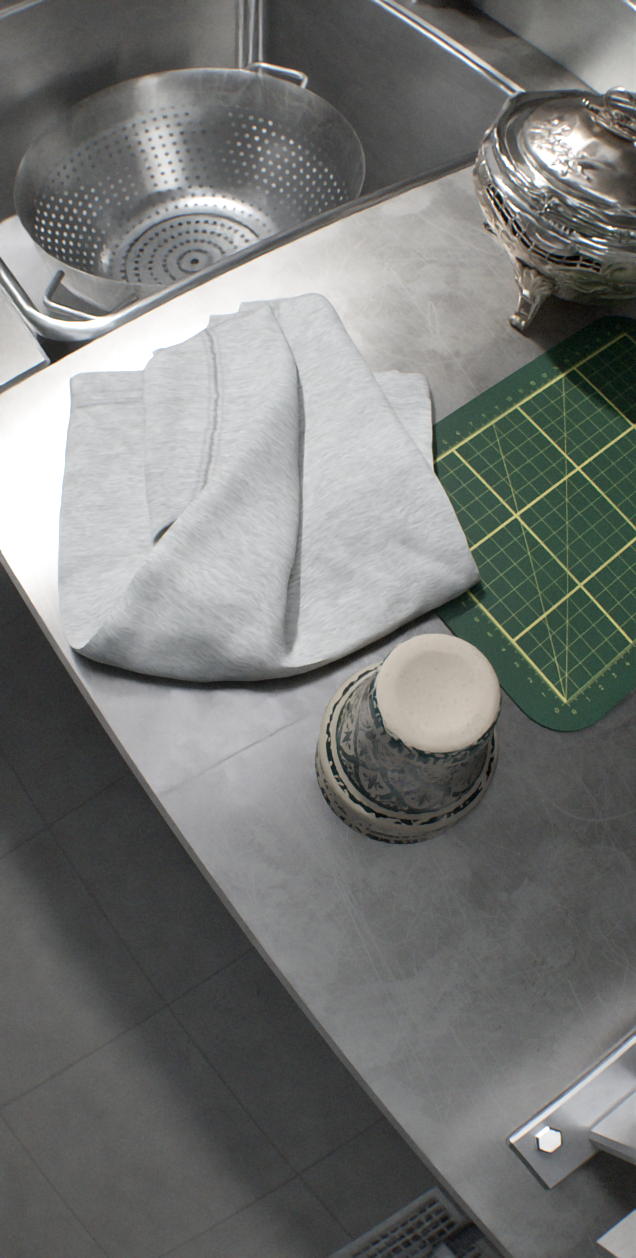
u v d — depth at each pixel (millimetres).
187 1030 1174
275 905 411
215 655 429
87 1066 1145
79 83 777
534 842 428
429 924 412
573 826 432
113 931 1217
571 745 446
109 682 444
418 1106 381
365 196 572
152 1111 1129
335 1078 1162
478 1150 374
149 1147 1109
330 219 564
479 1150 374
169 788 428
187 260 835
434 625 465
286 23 798
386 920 412
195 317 526
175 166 841
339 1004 397
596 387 522
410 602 451
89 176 801
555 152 439
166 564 430
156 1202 1079
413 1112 380
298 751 438
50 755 1300
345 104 815
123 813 1278
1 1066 1133
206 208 861
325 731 403
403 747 332
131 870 1250
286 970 401
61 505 471
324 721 405
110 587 450
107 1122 1117
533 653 460
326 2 726
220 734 439
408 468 462
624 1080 380
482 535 481
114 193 827
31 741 1306
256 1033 1179
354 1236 1077
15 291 529
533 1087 386
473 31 664
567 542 483
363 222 563
